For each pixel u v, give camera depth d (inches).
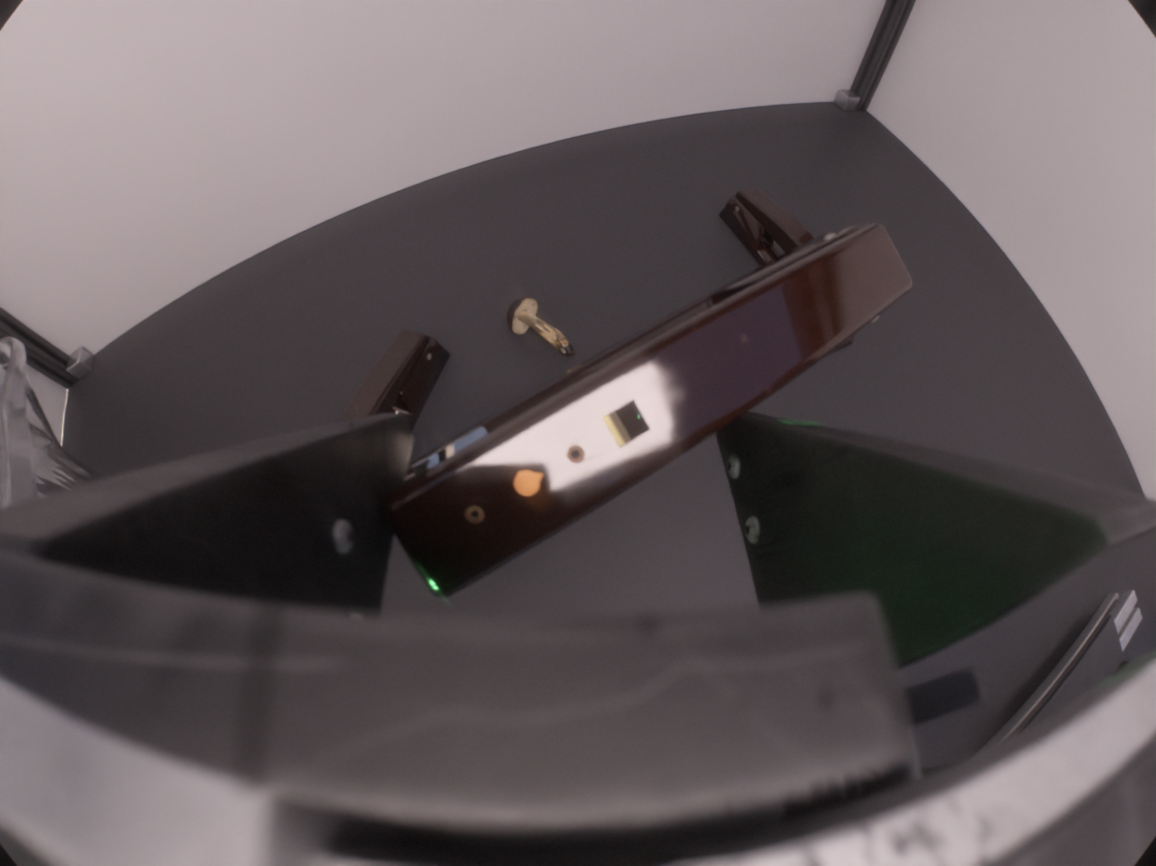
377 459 3.70
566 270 17.25
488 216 18.40
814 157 20.33
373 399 13.01
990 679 11.44
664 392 4.03
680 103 20.44
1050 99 11.60
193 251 16.11
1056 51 9.82
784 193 19.10
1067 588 12.30
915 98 19.00
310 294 17.19
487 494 3.78
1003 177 16.46
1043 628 11.86
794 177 19.59
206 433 15.03
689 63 18.21
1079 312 15.23
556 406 3.90
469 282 17.11
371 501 3.54
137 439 14.98
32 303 12.19
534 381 15.56
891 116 21.29
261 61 11.06
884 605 2.08
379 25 12.03
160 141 11.25
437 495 3.72
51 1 4.49
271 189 15.88
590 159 19.75
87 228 11.82
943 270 17.75
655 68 18.03
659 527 13.81
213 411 15.36
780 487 3.41
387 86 14.43
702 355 4.10
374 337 16.31
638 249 17.63
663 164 19.64
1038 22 9.70
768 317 4.27
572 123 19.64
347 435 3.11
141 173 11.74
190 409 15.42
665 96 19.77
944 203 19.67
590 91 18.25
